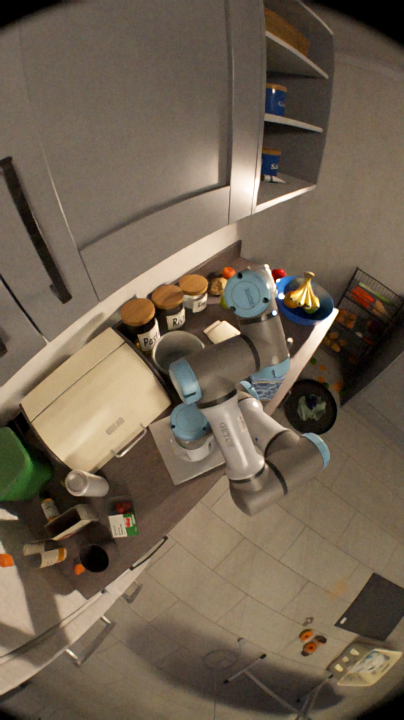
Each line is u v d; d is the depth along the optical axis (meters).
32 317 0.251
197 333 0.916
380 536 1.089
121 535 0.523
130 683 0.572
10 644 0.126
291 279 0.961
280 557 1.152
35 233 0.163
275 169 0.588
